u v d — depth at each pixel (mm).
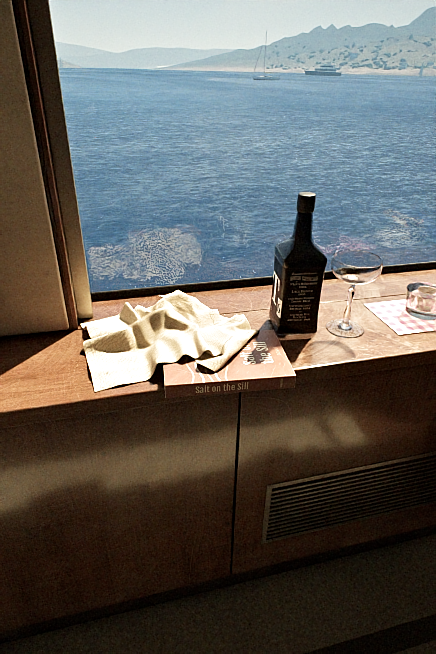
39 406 689
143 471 829
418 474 1058
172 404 767
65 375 758
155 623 1070
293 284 830
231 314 958
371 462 994
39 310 841
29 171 721
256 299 1023
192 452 837
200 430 814
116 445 781
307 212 789
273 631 1060
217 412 803
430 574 1188
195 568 1023
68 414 708
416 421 963
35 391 719
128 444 787
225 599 1122
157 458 821
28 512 806
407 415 945
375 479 1024
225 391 721
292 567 1185
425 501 1126
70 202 810
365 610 1105
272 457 901
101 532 882
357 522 1101
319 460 944
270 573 1172
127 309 918
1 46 634
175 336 793
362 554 1234
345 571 1191
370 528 1131
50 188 753
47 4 665
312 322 878
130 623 1069
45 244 784
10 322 838
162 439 801
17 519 808
